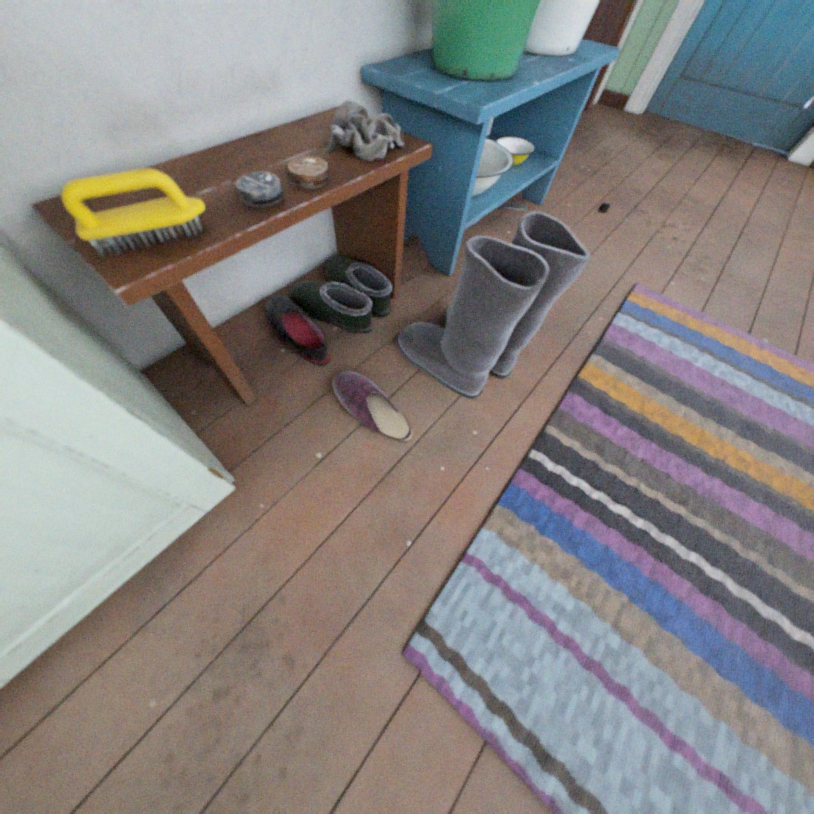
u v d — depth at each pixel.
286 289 1.011
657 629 0.575
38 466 0.312
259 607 0.570
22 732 0.475
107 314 0.695
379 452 0.736
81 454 0.334
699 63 1.789
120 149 0.561
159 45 0.524
